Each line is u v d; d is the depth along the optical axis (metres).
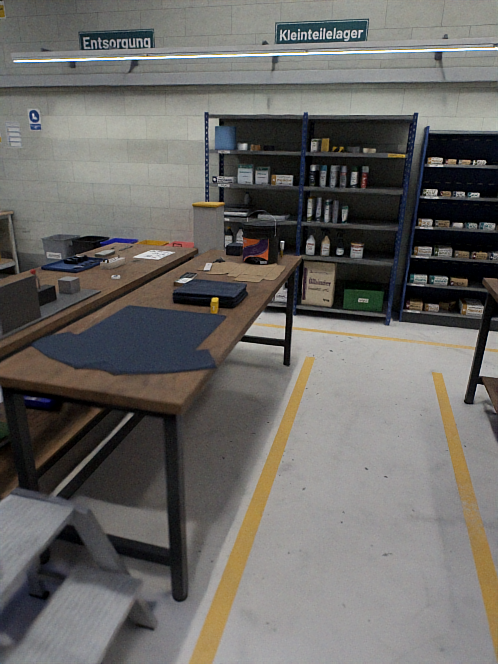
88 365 1.702
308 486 2.479
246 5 4.637
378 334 4.613
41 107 5.543
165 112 5.193
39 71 5.401
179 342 1.925
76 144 5.589
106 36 5.076
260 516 2.266
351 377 3.707
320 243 5.247
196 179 5.361
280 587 1.898
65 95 5.419
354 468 2.630
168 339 1.953
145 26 4.943
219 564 1.997
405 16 4.337
